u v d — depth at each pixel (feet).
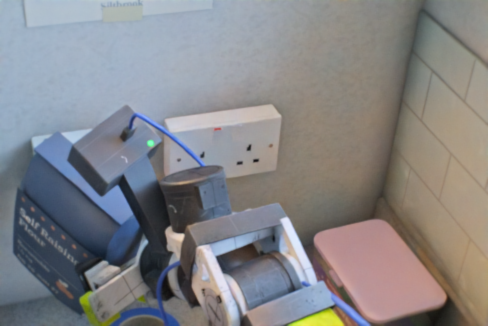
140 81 3.204
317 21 3.310
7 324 3.541
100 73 3.126
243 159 3.460
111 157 2.276
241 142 3.403
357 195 3.972
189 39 3.166
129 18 3.025
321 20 3.314
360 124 3.710
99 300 2.443
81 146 2.260
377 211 4.028
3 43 2.928
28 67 3.014
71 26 2.975
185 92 3.302
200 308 3.676
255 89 3.406
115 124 2.320
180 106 3.333
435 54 3.374
